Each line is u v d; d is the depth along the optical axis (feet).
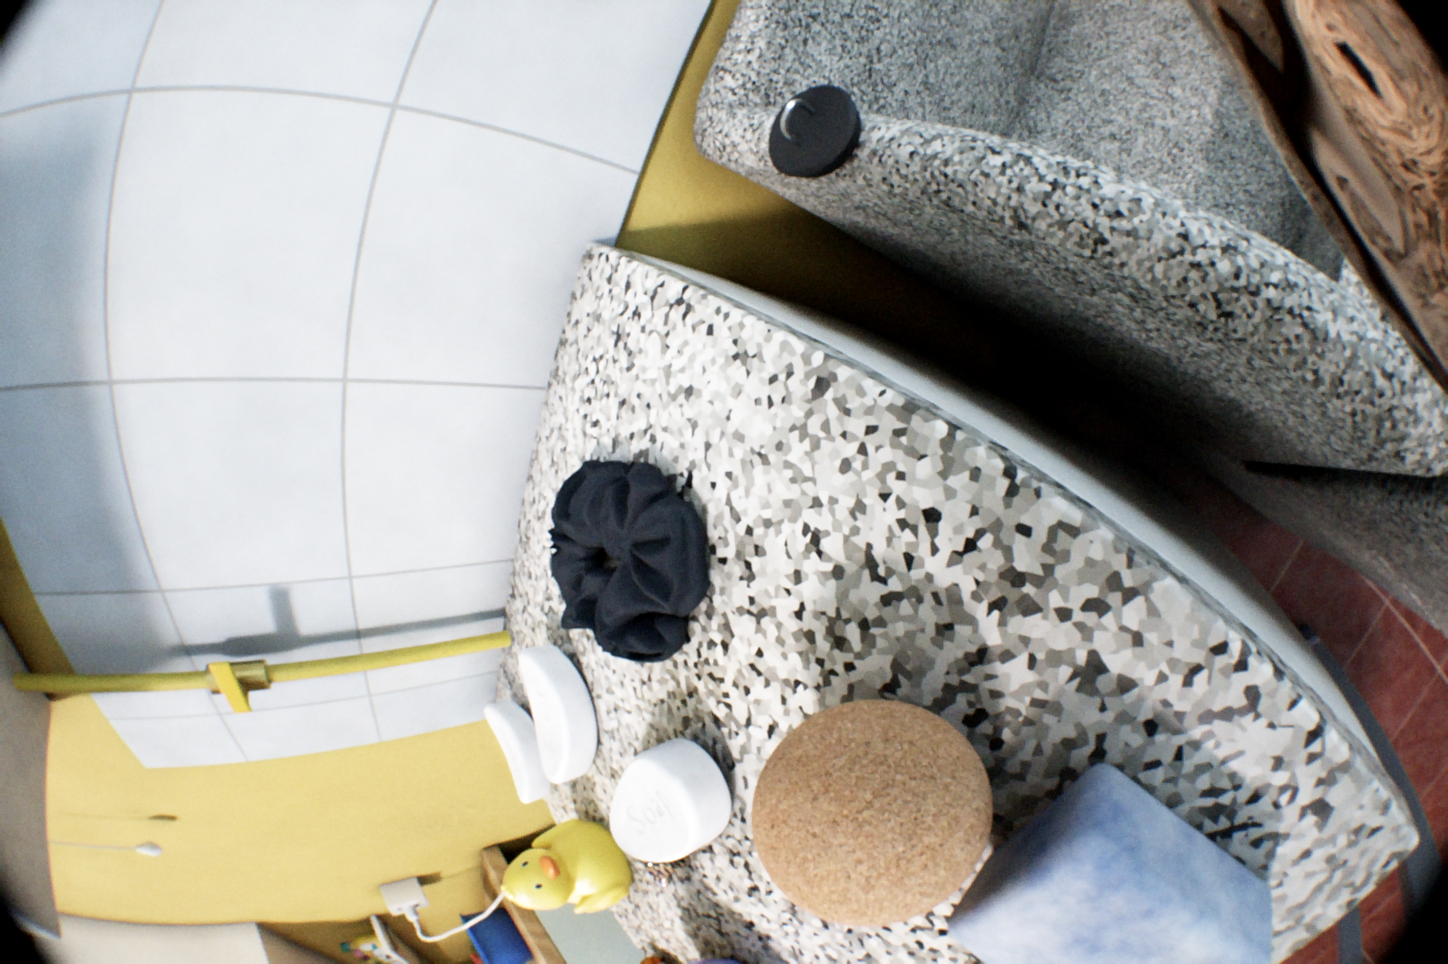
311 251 0.589
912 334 1.885
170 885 0.755
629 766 0.689
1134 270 0.365
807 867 0.283
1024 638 0.364
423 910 2.372
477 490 1.056
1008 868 0.270
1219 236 0.272
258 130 0.418
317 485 0.795
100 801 0.483
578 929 1.970
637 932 0.915
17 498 0.267
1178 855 0.184
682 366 0.690
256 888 1.170
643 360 0.760
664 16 0.690
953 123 1.124
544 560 1.068
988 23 0.954
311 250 0.588
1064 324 0.855
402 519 0.965
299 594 0.864
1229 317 0.293
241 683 0.729
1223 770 0.210
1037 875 0.229
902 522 0.456
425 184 0.654
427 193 0.666
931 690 0.428
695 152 0.942
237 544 0.714
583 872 0.832
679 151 0.920
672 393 0.708
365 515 0.899
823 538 0.525
